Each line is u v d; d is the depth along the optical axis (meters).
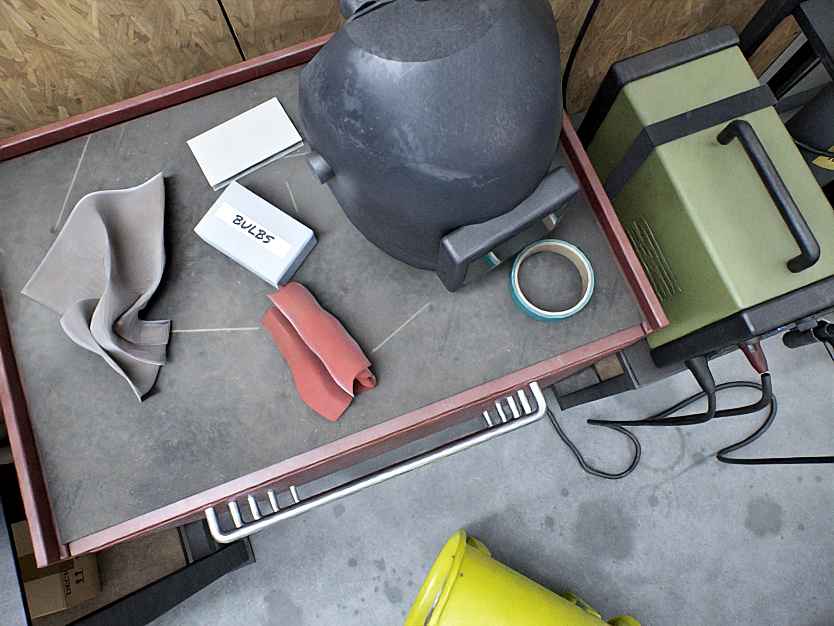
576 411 1.530
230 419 0.606
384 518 1.468
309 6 0.693
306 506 0.640
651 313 0.615
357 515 1.470
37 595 1.076
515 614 1.091
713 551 1.453
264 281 0.640
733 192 0.718
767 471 1.497
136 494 0.589
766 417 1.528
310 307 0.597
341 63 0.390
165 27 0.646
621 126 0.791
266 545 1.453
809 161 1.045
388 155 0.406
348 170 0.444
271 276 0.609
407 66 0.378
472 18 0.383
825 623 1.416
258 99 0.691
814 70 1.490
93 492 0.589
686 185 0.720
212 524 0.636
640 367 0.952
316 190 0.665
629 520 1.469
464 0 0.385
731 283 0.692
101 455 0.598
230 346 0.624
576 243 0.651
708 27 1.087
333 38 0.390
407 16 0.382
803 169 0.725
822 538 1.461
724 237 0.704
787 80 1.204
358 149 0.416
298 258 0.625
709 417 0.915
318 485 1.486
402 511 1.472
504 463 1.500
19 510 1.234
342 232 0.653
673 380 1.550
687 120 0.738
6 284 0.639
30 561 1.089
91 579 1.173
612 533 1.462
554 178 0.473
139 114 0.681
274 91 0.694
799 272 0.695
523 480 1.490
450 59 0.379
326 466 0.757
